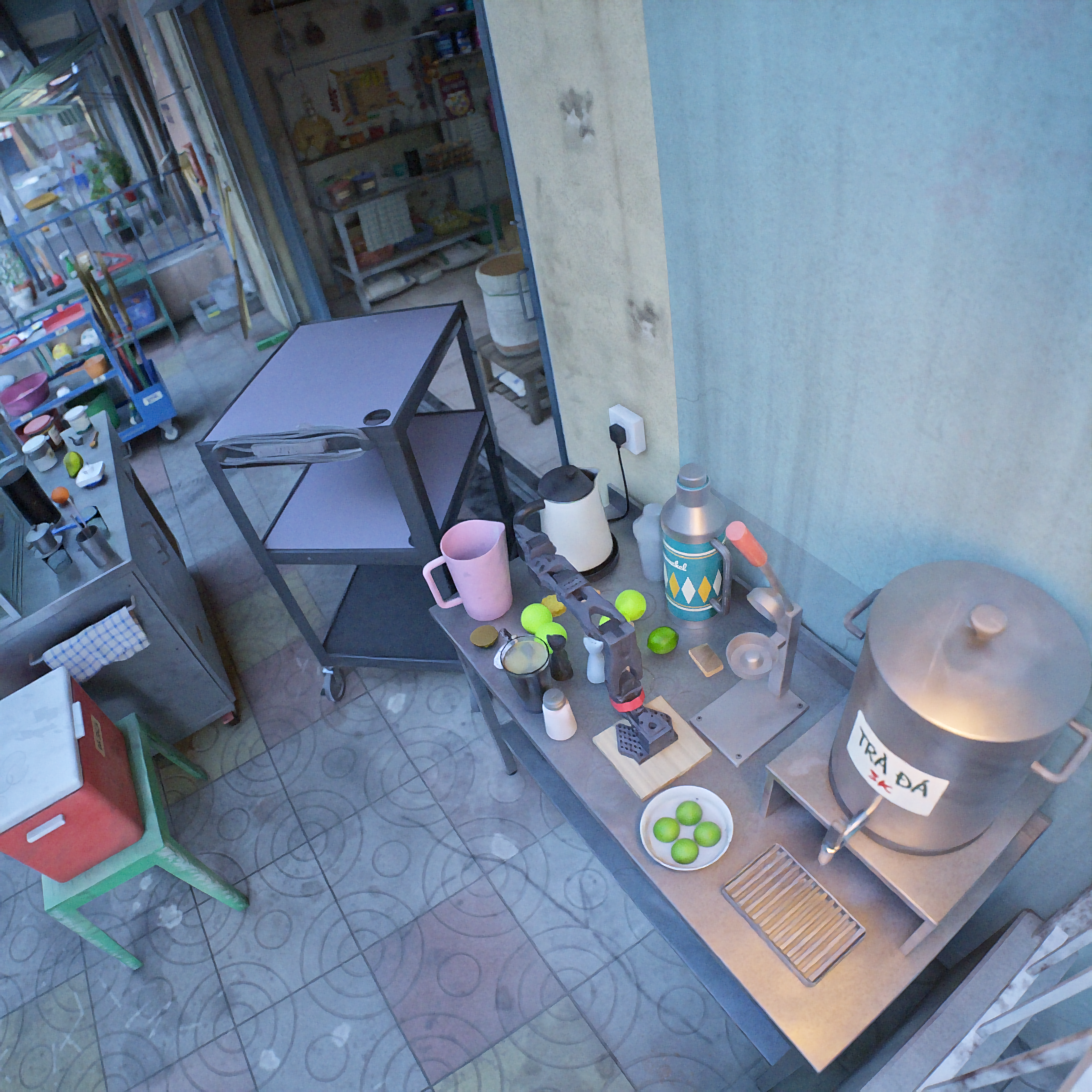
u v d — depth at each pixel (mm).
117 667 1890
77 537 1713
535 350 3270
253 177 4191
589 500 1433
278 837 1989
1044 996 697
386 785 2076
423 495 1708
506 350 3246
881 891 944
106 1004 1647
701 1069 1361
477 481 3116
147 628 1888
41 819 1369
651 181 1062
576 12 977
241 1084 1467
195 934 1781
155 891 1896
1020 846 937
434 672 2375
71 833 1438
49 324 3446
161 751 2035
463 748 2133
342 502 2039
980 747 624
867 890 951
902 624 719
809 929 925
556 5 1003
